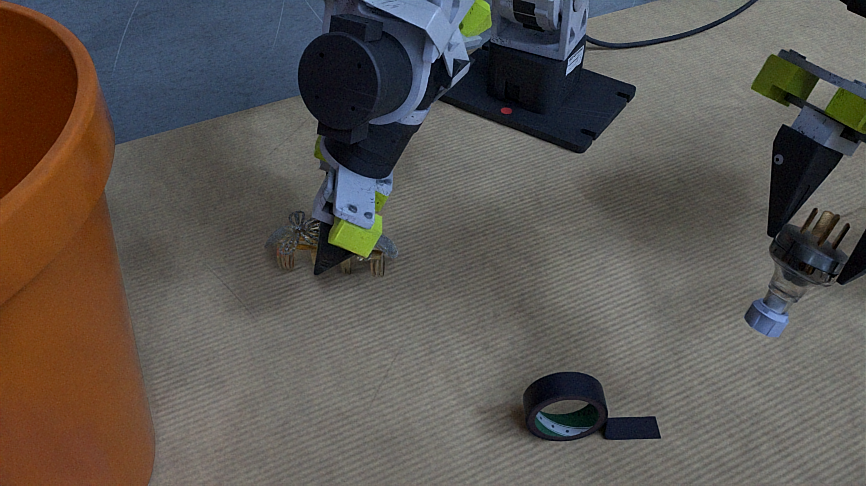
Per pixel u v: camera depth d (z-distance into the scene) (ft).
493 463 1.750
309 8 3.986
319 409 1.851
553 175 2.467
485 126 2.652
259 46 3.991
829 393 1.882
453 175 2.467
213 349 1.977
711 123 2.668
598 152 2.551
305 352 1.971
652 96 2.782
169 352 1.970
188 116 4.053
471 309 2.073
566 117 2.633
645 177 2.461
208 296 2.104
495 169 2.488
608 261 2.199
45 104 1.440
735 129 2.644
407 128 1.816
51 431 1.258
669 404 1.861
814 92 2.806
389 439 1.794
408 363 1.947
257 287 2.128
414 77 1.641
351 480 1.720
